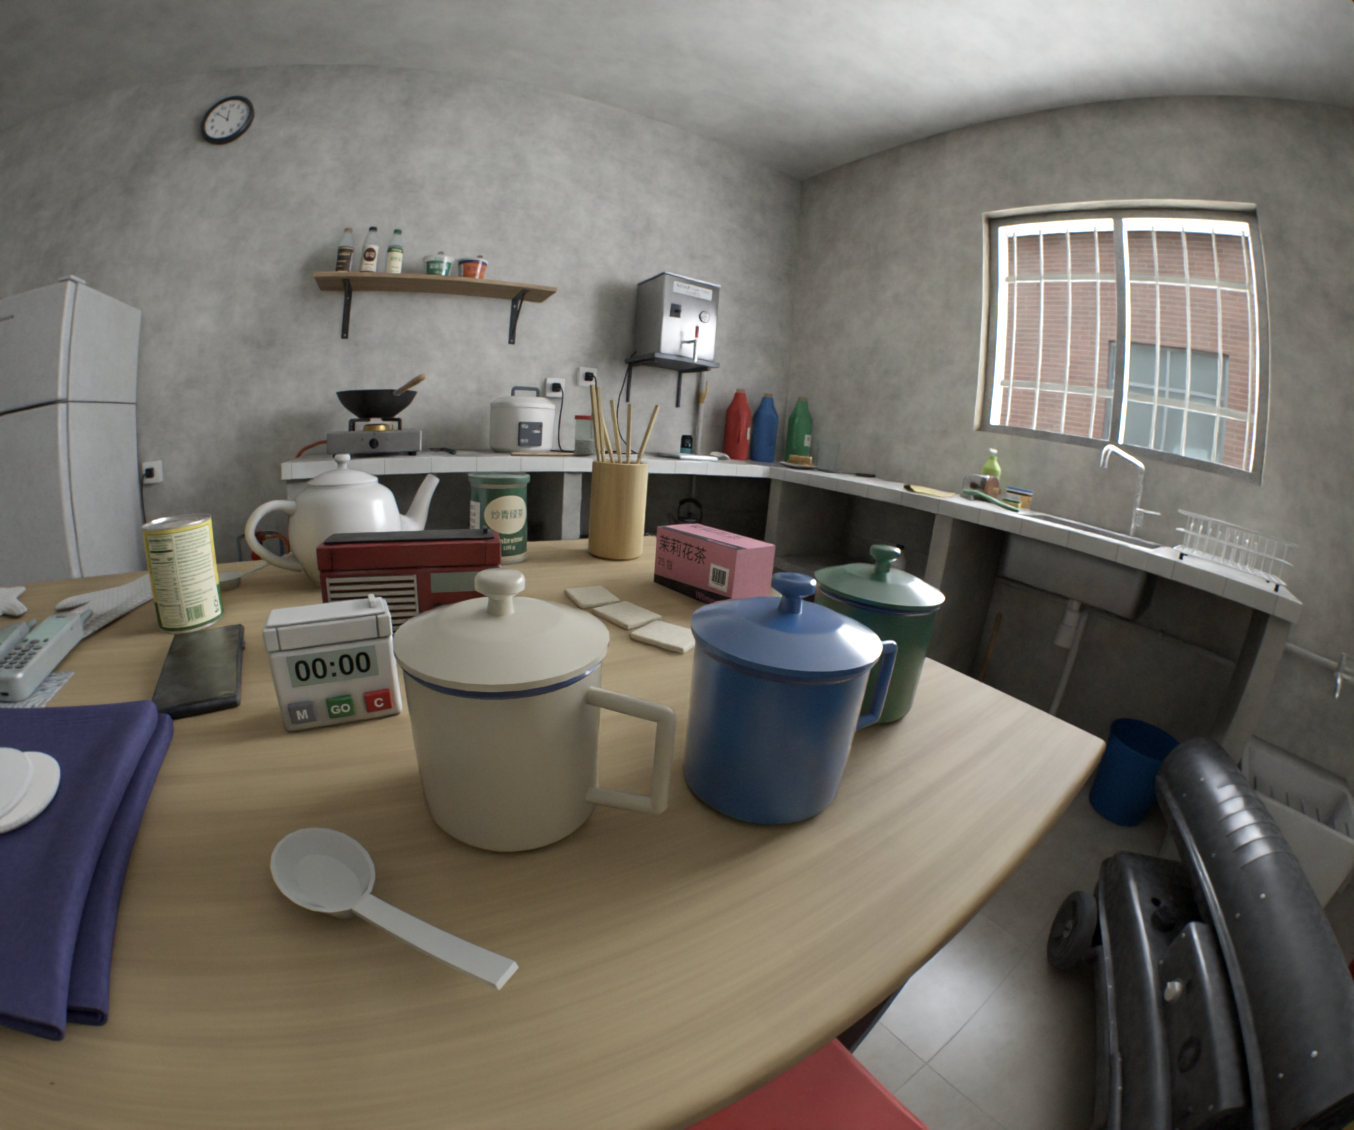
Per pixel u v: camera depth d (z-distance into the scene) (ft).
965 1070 1.704
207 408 4.637
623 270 6.999
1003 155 4.637
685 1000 0.464
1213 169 2.282
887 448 7.452
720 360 8.310
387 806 0.712
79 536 2.883
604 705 0.664
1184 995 1.029
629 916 0.583
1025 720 1.109
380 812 0.695
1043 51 2.766
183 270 3.846
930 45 3.460
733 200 7.479
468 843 0.650
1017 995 2.119
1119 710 4.551
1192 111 2.109
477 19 3.565
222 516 5.113
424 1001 0.410
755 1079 0.370
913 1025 2.084
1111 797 3.599
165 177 3.136
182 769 0.639
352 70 3.906
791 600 0.788
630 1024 0.428
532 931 0.540
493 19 3.618
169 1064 0.193
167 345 4.060
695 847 0.720
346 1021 0.353
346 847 0.570
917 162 5.843
